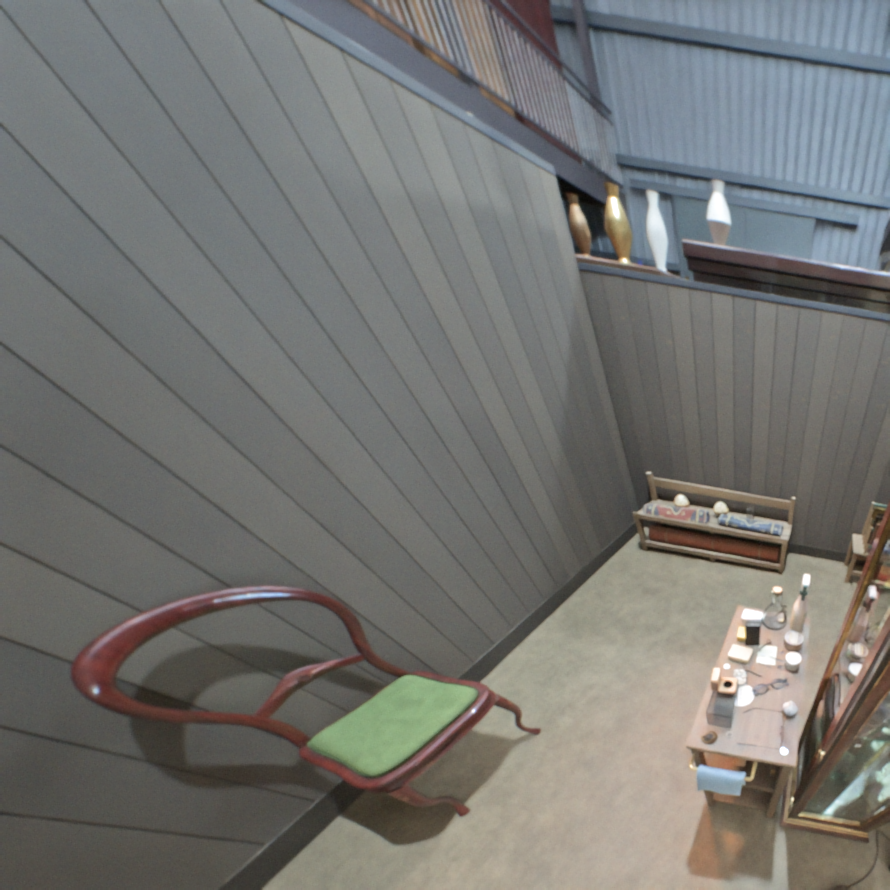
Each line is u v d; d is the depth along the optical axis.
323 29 0.917
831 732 0.736
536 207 1.608
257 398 0.919
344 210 1.014
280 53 0.860
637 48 5.600
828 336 1.990
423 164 1.174
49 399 0.674
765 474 2.683
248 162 0.843
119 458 0.752
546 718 1.661
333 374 1.051
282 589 0.951
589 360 2.136
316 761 1.032
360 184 1.036
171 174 0.753
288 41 0.869
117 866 0.838
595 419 2.292
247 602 0.908
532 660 1.911
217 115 0.793
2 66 0.592
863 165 6.131
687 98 5.886
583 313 2.018
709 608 2.457
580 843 1.297
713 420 2.434
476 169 1.335
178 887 0.935
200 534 0.870
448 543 1.484
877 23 5.159
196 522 0.861
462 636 1.626
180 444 0.821
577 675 1.874
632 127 6.195
